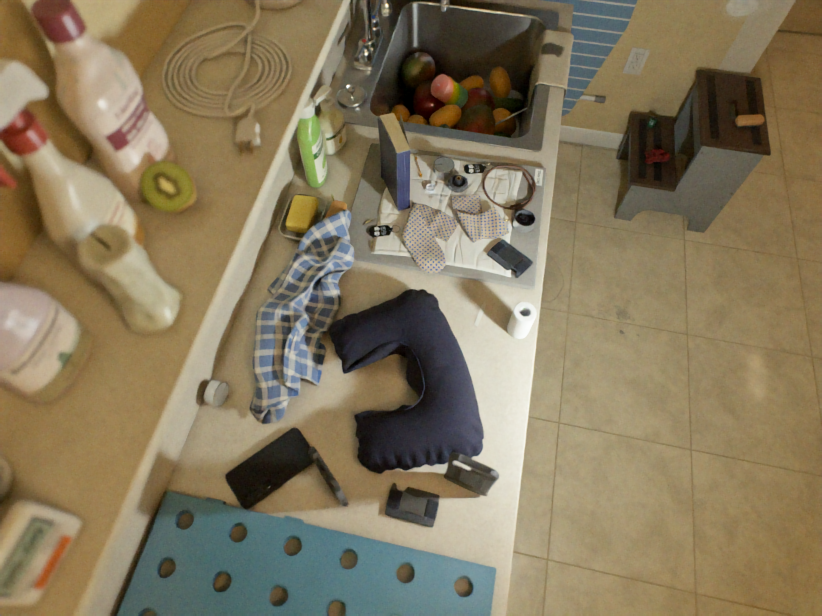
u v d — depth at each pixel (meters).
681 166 2.543
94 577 0.448
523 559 1.753
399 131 1.123
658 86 2.286
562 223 2.388
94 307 0.564
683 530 1.793
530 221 1.229
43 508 0.412
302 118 1.144
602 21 2.026
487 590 0.874
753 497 1.841
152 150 0.601
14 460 0.490
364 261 1.197
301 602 0.867
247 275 1.155
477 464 0.841
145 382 0.525
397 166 1.128
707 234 2.357
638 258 2.300
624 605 1.690
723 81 2.109
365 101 1.436
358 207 1.259
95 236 0.454
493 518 0.949
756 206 2.428
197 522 0.924
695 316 2.168
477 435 0.965
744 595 1.702
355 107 1.426
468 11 1.631
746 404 1.996
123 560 0.875
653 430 1.951
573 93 2.309
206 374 1.049
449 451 0.948
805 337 2.123
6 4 0.520
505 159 1.344
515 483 0.977
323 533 0.915
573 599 1.699
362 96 1.438
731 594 1.704
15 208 0.572
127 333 0.550
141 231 0.589
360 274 1.187
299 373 1.046
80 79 0.500
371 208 1.257
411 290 1.099
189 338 0.547
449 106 1.594
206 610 0.862
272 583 0.880
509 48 1.700
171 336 0.548
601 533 1.789
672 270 2.271
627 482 1.866
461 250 1.200
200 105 0.699
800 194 2.460
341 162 1.341
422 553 0.900
